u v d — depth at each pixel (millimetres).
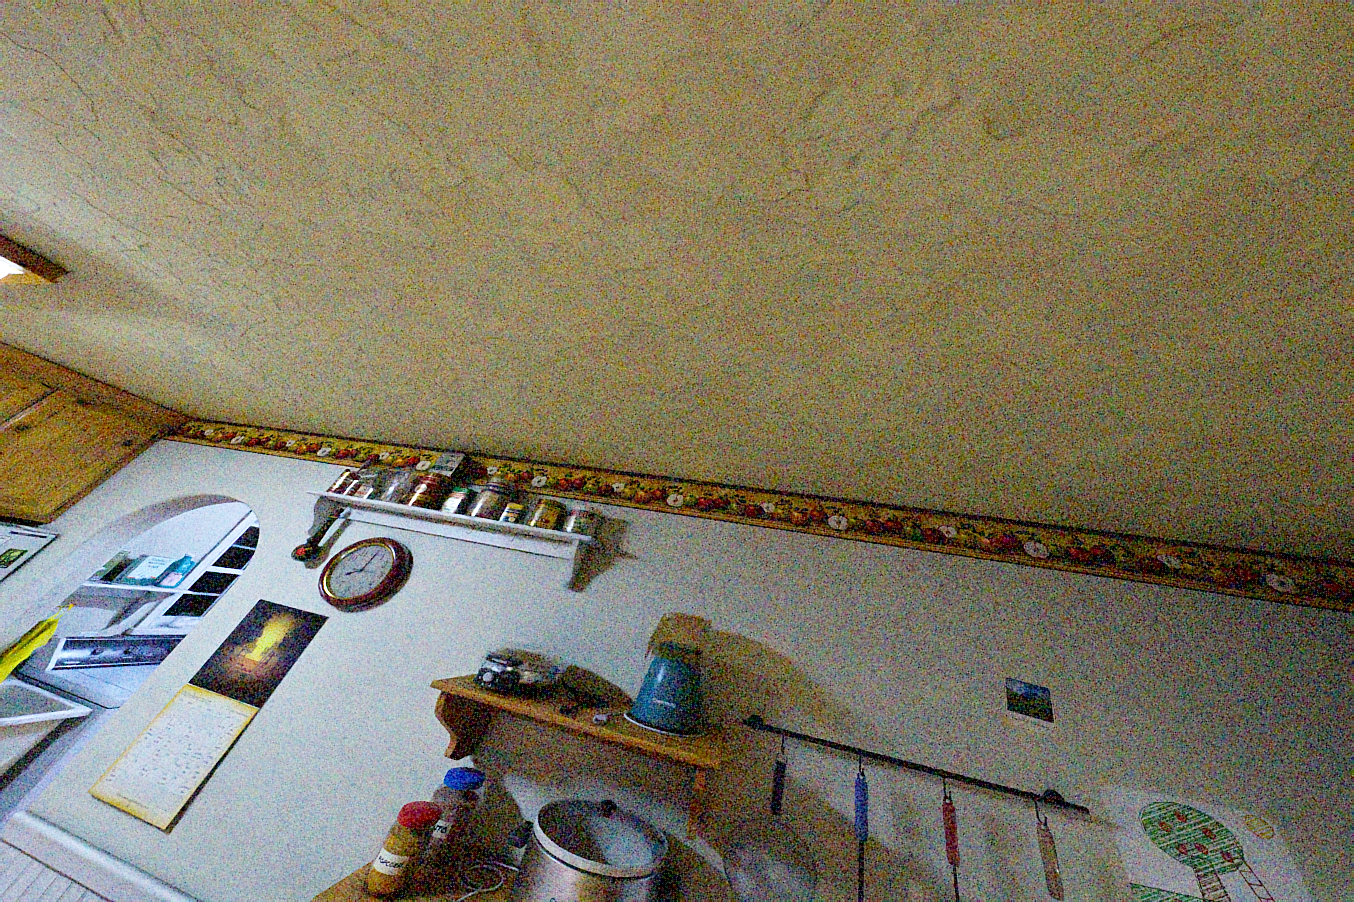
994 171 409
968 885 797
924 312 585
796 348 708
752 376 809
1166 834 806
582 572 1301
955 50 336
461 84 430
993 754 911
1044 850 771
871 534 1261
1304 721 883
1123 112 350
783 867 779
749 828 885
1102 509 1047
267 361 1212
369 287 783
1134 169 385
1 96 551
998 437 839
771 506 1364
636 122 431
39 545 1629
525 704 861
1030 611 1078
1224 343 537
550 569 1321
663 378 879
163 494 1761
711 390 886
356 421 1588
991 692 981
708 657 1104
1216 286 471
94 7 430
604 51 381
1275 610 1013
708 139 432
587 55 386
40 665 2005
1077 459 857
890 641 1074
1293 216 395
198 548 2702
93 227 778
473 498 1476
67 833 1029
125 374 1607
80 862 980
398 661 1198
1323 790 817
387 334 933
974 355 643
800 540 1278
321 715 1133
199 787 1061
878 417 857
